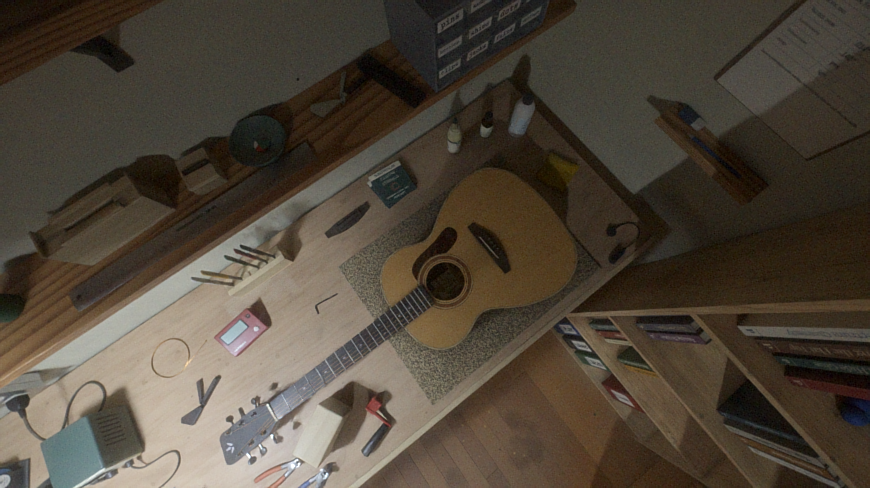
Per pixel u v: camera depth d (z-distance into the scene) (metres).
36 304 0.498
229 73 0.484
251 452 0.768
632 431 1.580
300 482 0.752
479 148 0.956
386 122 0.570
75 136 0.426
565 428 1.585
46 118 0.392
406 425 0.779
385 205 0.898
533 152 0.952
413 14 0.476
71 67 0.369
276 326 0.838
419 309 0.744
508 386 1.633
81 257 0.486
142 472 0.760
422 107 0.584
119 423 0.752
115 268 0.506
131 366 0.817
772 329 0.556
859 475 0.560
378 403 0.765
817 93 0.498
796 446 0.711
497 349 0.813
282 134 0.556
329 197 0.942
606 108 0.860
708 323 0.623
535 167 0.940
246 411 0.790
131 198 0.472
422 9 0.447
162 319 0.844
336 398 0.795
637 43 0.687
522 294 0.748
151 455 0.768
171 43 0.410
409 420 0.782
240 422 0.727
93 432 0.696
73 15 0.207
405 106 0.578
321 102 0.570
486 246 0.763
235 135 0.549
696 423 1.198
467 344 0.816
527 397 1.620
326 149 0.558
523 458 1.556
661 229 0.965
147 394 0.801
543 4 0.585
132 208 0.478
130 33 0.377
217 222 0.527
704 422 0.890
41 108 0.382
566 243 0.770
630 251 0.878
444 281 0.850
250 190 0.536
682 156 0.762
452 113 0.996
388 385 0.801
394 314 0.743
